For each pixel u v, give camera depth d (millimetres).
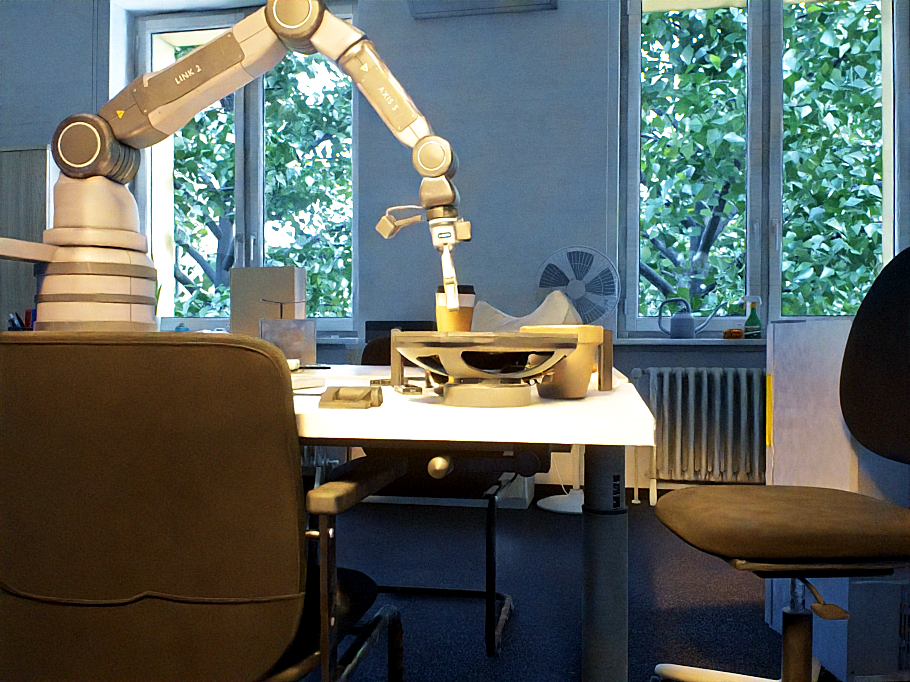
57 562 859
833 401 1967
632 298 4480
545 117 4347
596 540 1277
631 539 3390
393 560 3040
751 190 4358
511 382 975
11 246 1083
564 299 2039
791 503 1587
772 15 4331
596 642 1278
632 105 4473
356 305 4784
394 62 4504
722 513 1518
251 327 2434
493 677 1981
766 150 4363
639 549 3226
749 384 4160
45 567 863
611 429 812
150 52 5053
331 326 4814
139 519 838
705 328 4408
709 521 1495
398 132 1151
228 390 798
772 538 1391
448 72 4446
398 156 4503
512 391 961
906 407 1598
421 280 4484
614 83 4278
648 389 4255
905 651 1899
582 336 1095
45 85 4920
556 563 3010
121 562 850
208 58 1176
